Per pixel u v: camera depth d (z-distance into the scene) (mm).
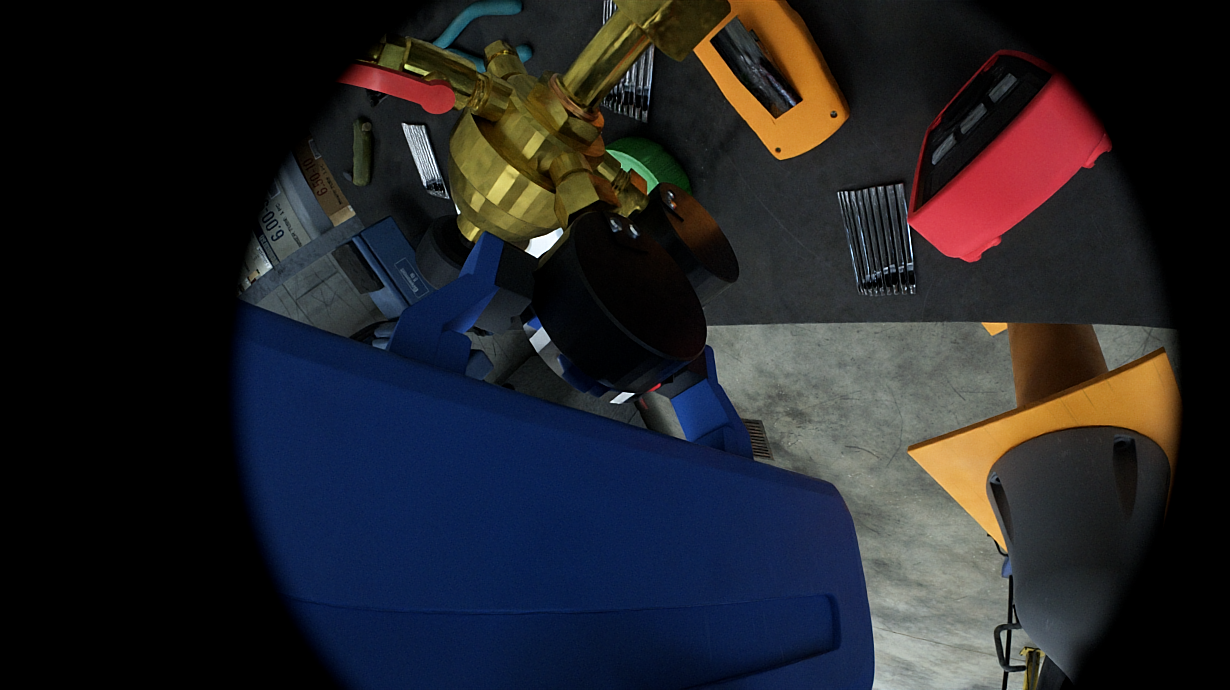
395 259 551
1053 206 273
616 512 79
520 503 67
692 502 95
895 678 3825
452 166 124
